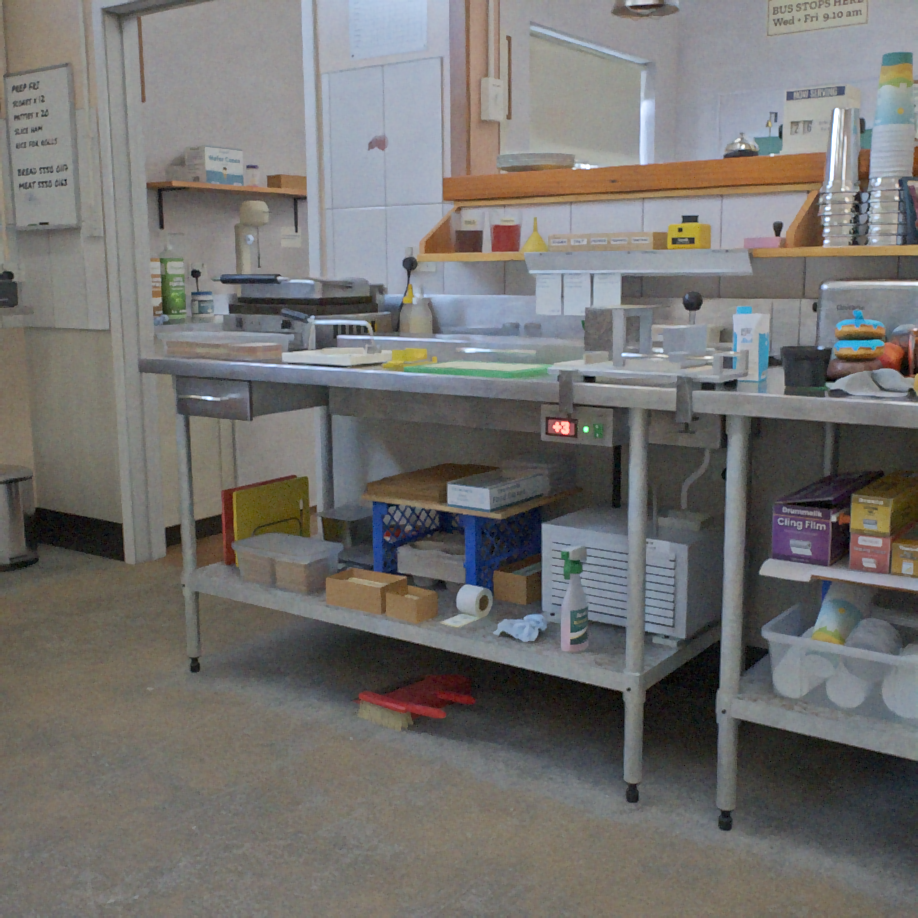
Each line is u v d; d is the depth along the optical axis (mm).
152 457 4363
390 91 3324
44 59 4258
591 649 2489
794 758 2595
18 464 4614
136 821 2324
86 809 2378
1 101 4402
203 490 4690
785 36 8697
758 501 2840
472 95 3176
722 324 2778
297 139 5754
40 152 4318
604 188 2931
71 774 2544
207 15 5206
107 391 4319
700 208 2814
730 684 2206
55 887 2078
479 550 2820
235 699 2980
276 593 2941
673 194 2834
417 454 3467
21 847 2223
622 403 2209
